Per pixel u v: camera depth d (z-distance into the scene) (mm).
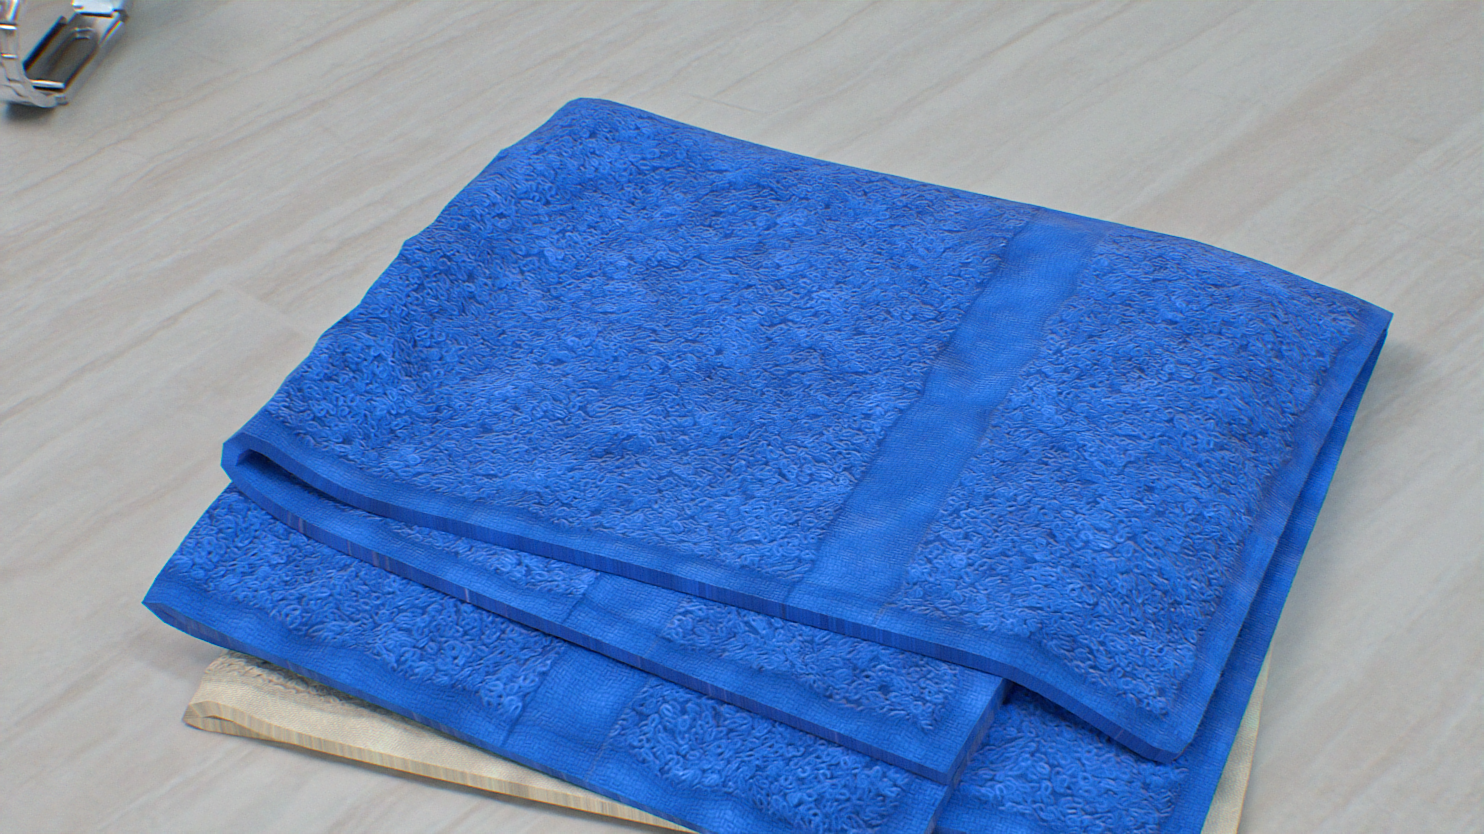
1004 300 653
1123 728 560
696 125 771
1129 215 733
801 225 678
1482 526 635
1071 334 642
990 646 564
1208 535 600
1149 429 615
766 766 561
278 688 593
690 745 566
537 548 593
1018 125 767
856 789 556
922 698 562
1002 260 665
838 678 567
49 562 639
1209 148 756
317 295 715
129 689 606
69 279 723
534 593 587
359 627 590
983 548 586
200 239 736
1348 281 708
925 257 667
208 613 595
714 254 670
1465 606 615
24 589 632
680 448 614
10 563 639
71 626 622
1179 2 814
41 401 684
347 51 806
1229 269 664
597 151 694
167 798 581
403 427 620
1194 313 648
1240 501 611
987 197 690
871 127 768
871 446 613
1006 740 565
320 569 601
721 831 556
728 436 617
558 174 686
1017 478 603
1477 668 600
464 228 664
